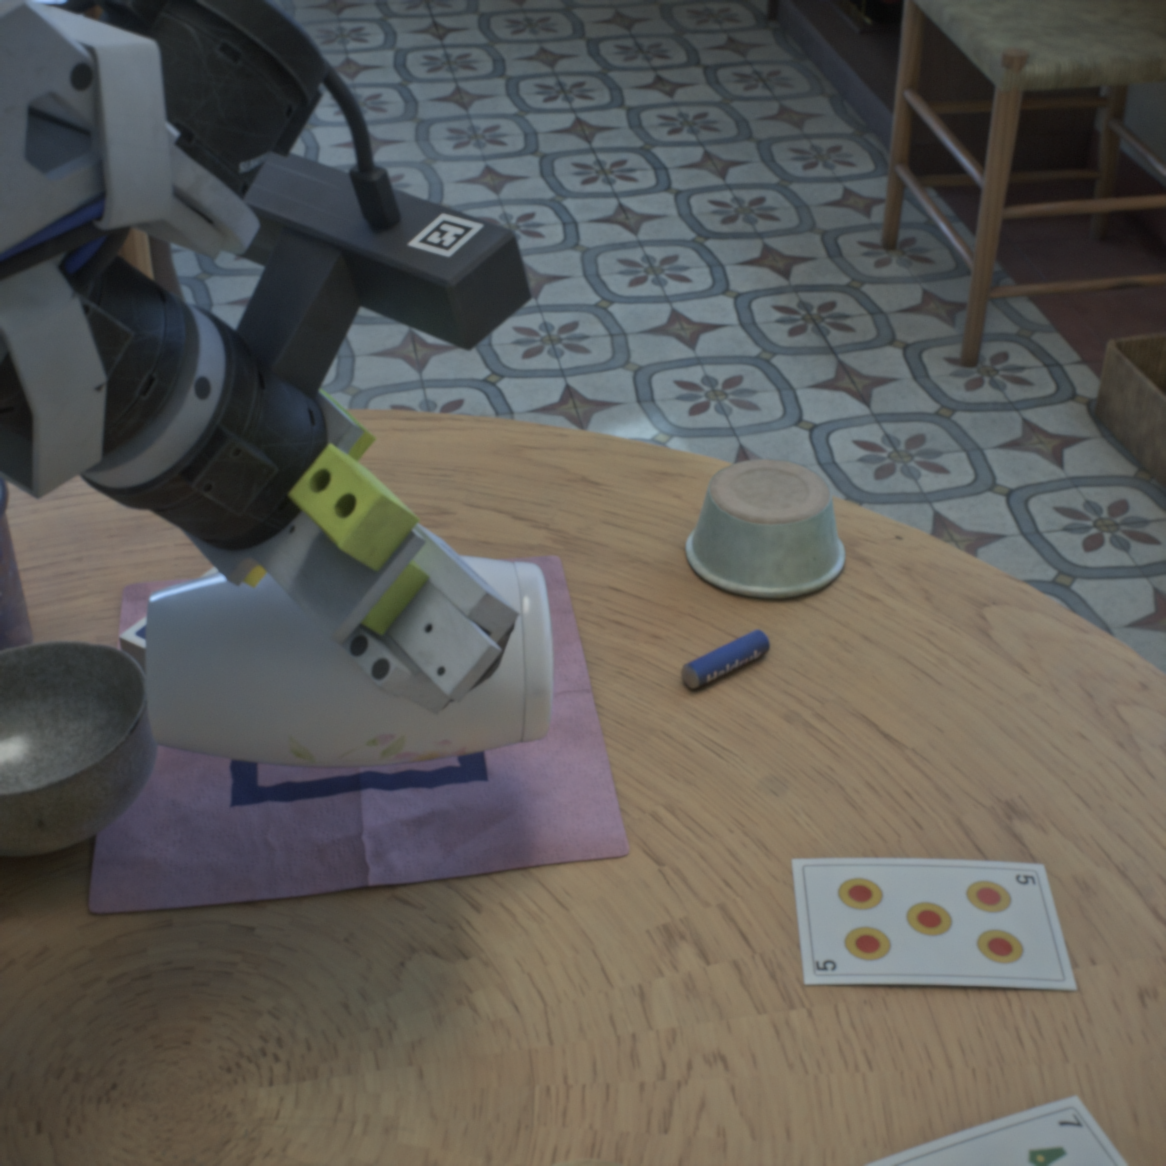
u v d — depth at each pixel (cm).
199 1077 58.1
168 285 236.6
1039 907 64.6
